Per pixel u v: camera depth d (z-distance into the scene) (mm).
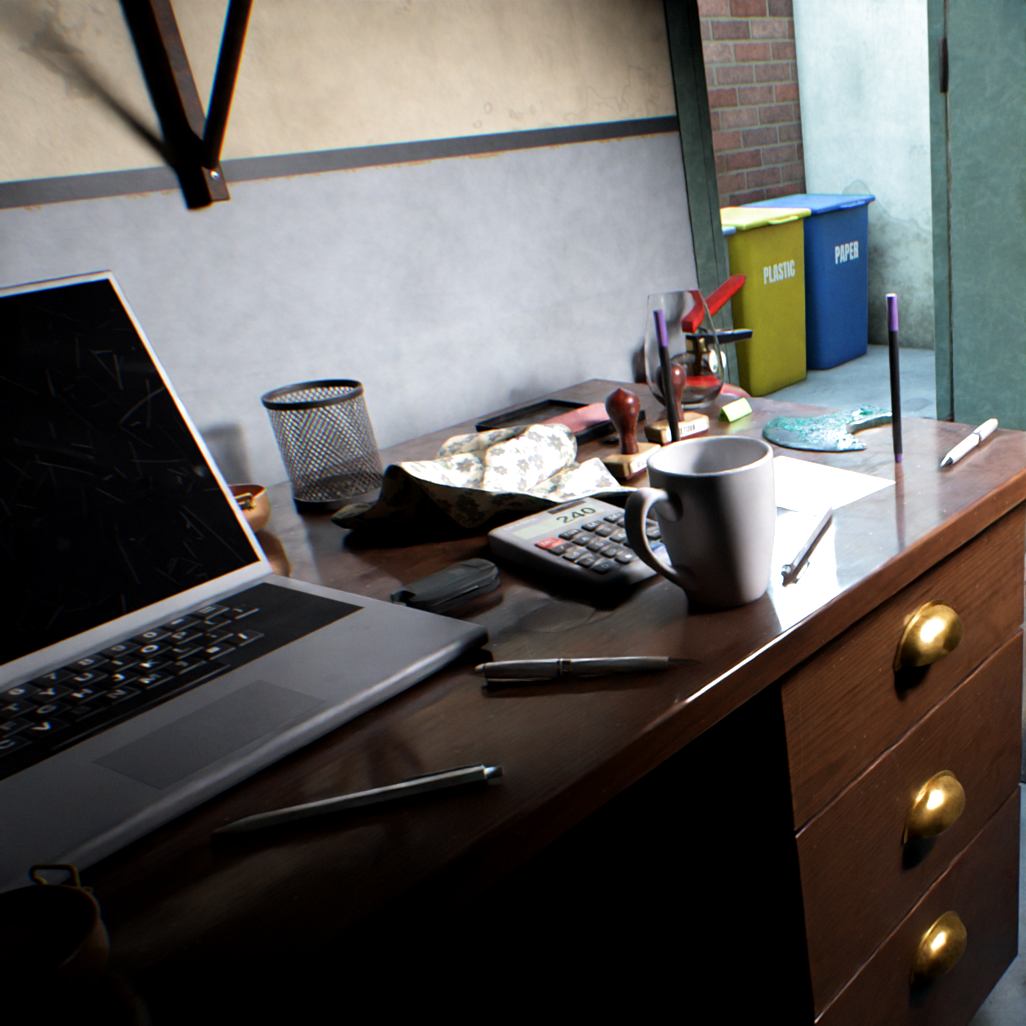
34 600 706
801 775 857
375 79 1081
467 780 588
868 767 952
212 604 780
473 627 729
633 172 1380
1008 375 2519
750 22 4149
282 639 727
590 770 606
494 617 779
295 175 1036
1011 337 2475
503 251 1246
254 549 820
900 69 4209
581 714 655
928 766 1046
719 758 870
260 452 1066
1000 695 1155
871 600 821
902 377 4272
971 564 1028
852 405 3959
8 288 709
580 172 1312
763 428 1146
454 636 719
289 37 1005
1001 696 1158
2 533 695
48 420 720
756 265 3895
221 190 964
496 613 785
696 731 677
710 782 890
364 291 1119
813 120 4489
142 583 757
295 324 1067
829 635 782
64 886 475
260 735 619
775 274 3996
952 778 1081
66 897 478
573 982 1161
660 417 1210
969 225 2413
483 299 1238
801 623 750
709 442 781
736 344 4036
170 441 779
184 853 554
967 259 2450
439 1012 1383
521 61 1213
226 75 885
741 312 3956
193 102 931
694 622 757
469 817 569
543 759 614
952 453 1020
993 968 1322
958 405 2621
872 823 975
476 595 808
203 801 586
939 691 1030
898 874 1043
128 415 759
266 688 668
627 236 1395
